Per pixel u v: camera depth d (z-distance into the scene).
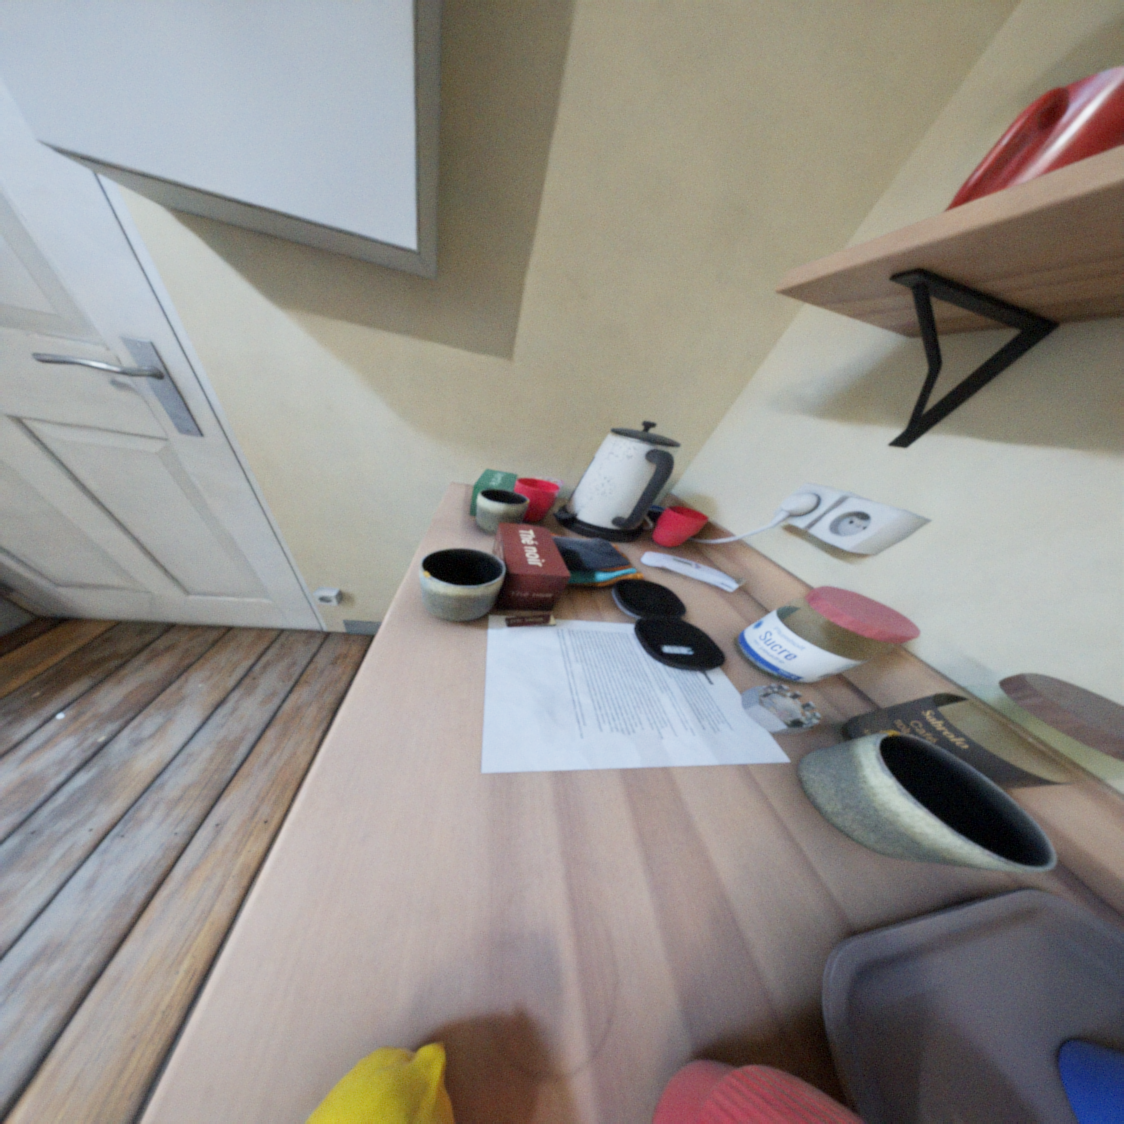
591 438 0.645
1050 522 0.251
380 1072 0.095
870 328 0.398
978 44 0.330
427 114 0.306
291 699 0.930
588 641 0.323
